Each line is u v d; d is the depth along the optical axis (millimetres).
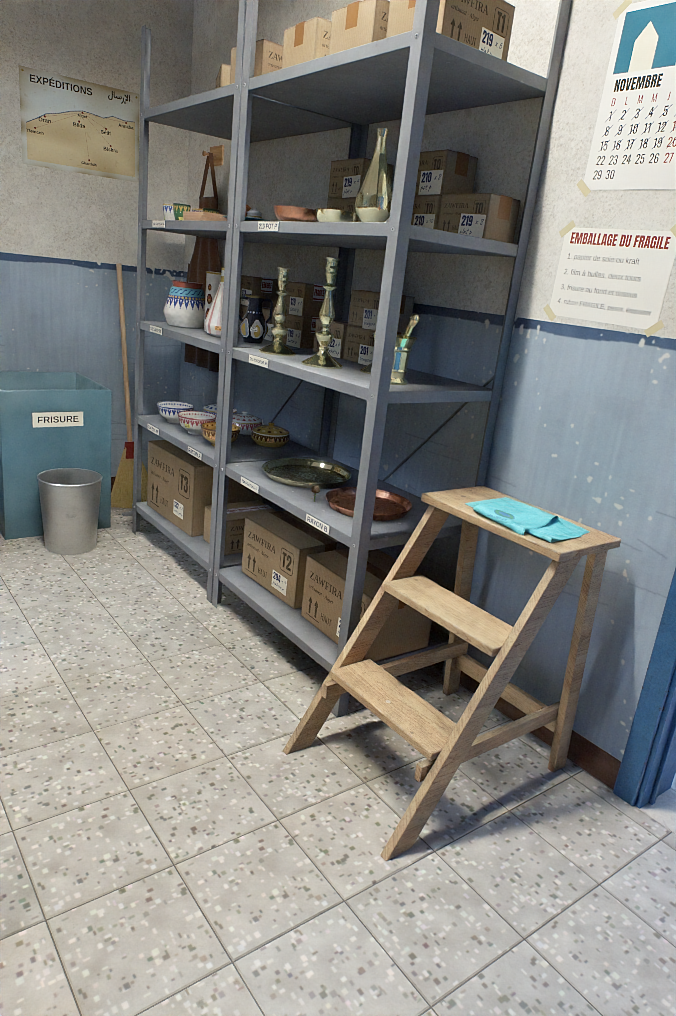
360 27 1731
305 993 1200
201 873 1413
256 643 2307
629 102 1576
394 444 2334
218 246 3153
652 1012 1235
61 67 2885
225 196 3058
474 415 2040
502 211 1783
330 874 1445
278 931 1307
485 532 2052
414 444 2256
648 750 1691
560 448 1816
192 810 1573
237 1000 1176
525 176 1818
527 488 1914
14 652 2101
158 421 2886
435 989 1232
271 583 2349
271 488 2165
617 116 1602
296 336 2482
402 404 2282
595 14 1621
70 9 2842
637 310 1611
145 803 1578
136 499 3078
